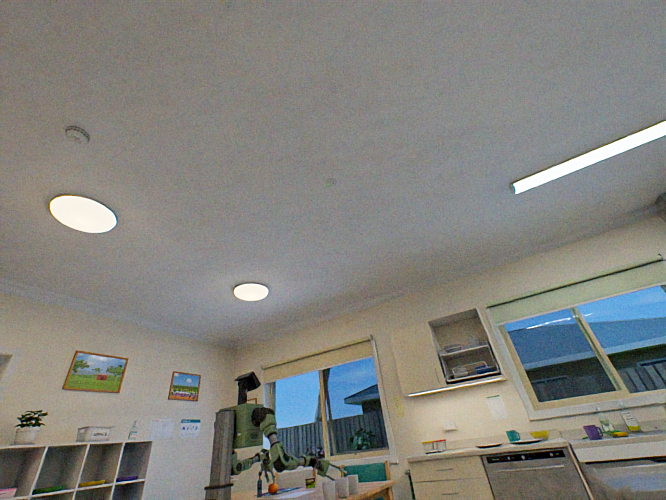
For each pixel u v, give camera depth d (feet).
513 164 7.483
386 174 7.303
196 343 14.563
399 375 10.539
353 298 13.268
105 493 9.002
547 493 6.910
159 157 6.222
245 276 10.656
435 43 4.974
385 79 5.381
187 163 6.419
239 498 8.449
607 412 8.313
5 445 8.227
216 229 8.338
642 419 7.930
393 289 12.930
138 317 12.379
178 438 12.231
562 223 9.994
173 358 13.282
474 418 9.794
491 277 11.418
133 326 12.300
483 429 9.551
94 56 4.609
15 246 8.030
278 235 8.870
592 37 5.163
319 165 6.849
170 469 11.559
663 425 7.649
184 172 6.607
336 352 13.325
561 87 5.881
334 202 7.938
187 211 7.627
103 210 7.085
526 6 4.673
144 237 8.292
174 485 11.477
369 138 6.387
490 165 7.426
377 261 10.776
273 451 6.479
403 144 6.613
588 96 6.111
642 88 6.092
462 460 7.928
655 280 8.926
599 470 3.610
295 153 6.503
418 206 8.449
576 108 6.319
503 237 10.333
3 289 9.295
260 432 7.173
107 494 8.940
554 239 10.689
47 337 9.824
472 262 11.631
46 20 4.190
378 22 4.638
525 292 10.438
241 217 8.036
